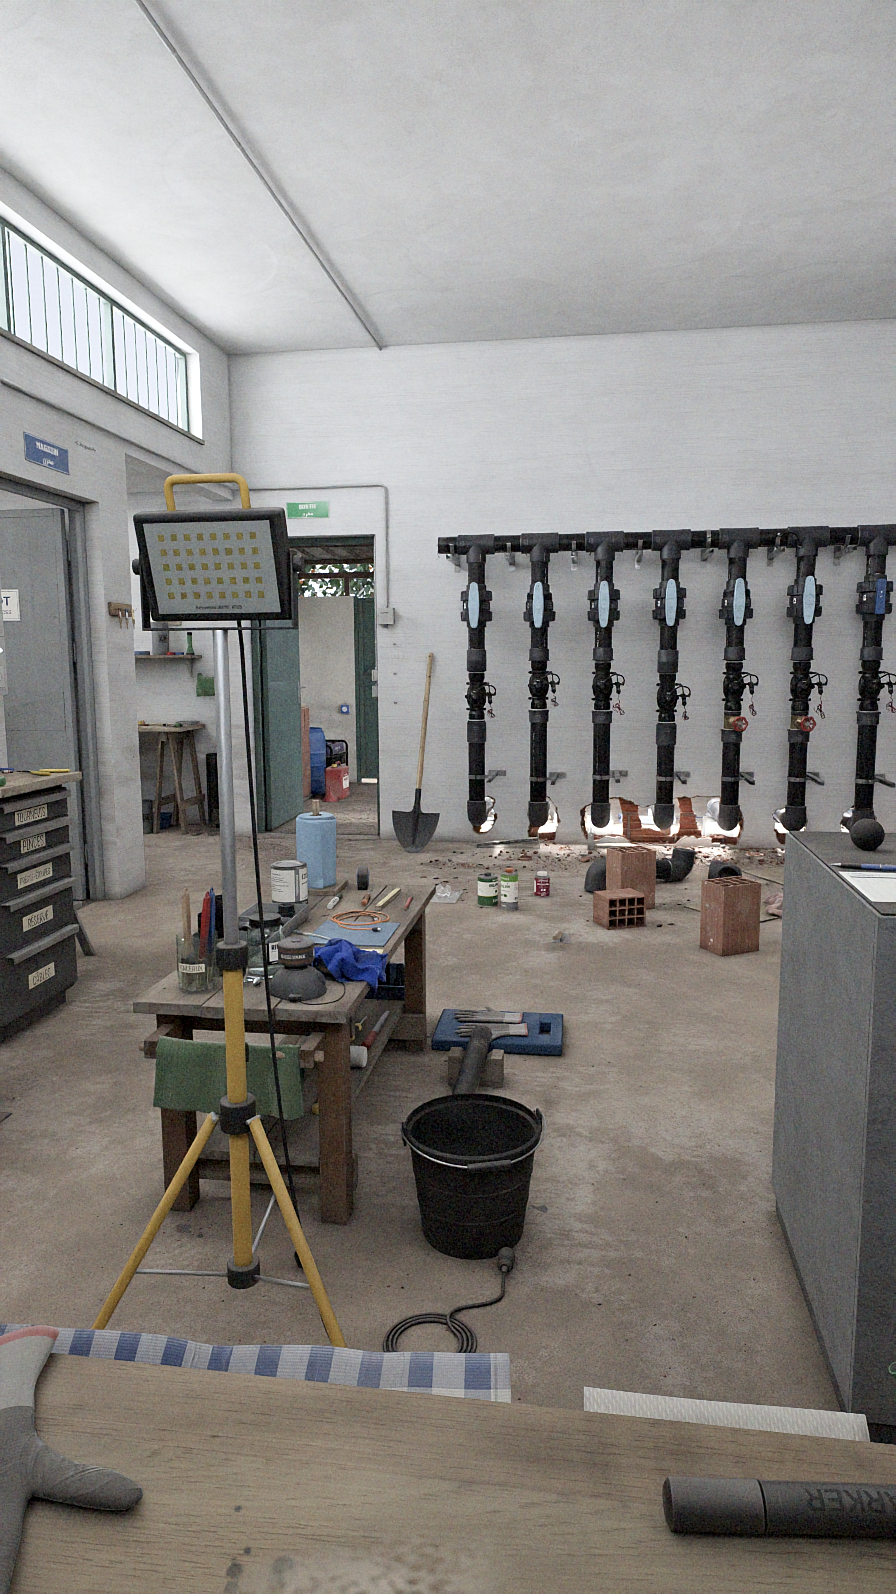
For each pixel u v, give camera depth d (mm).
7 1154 2460
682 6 3041
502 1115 2210
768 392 6008
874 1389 1497
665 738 6124
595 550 6067
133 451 5180
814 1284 1762
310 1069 2607
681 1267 1989
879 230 4641
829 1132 1668
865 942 1465
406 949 3056
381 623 6507
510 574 6391
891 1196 1453
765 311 5717
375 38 3189
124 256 4893
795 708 6005
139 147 3857
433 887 3112
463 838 6677
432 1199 2017
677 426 6114
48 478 4384
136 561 1507
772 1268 1984
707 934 4141
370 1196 2259
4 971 3111
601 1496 451
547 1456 474
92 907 4933
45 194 4240
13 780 3204
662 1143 2498
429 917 4707
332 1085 2102
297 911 2754
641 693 6367
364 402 6384
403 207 4380
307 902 2887
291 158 3947
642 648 6328
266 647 6925
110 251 4832
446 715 6580
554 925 4553
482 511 6364
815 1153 1769
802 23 3125
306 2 3013
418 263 4998
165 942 4311
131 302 5142
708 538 5910
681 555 6214
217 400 6308
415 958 3055
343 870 5772
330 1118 2114
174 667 7296
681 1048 3107
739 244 4790
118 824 5076
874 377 5908
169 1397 514
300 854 3036
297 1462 471
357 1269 1988
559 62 3322
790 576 6132
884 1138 1443
